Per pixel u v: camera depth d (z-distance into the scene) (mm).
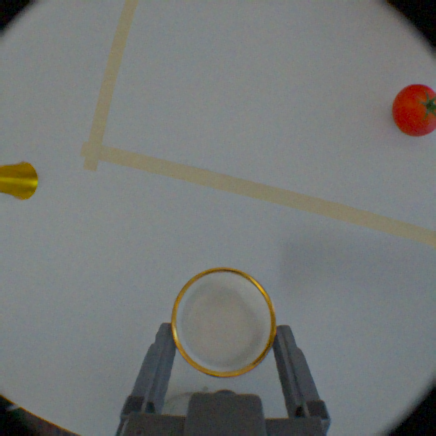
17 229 304
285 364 121
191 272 293
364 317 283
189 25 275
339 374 289
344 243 280
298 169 278
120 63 283
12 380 321
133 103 285
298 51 269
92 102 288
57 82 289
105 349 306
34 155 296
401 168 270
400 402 287
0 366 321
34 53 288
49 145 294
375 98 267
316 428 80
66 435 1184
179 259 293
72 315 306
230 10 271
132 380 307
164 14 276
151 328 300
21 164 290
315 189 278
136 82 283
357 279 281
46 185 298
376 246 278
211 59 276
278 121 276
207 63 277
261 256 287
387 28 259
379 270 279
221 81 277
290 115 275
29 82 291
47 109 292
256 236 285
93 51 284
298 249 283
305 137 275
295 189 280
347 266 281
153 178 289
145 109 284
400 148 269
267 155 279
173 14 275
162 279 295
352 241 279
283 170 279
